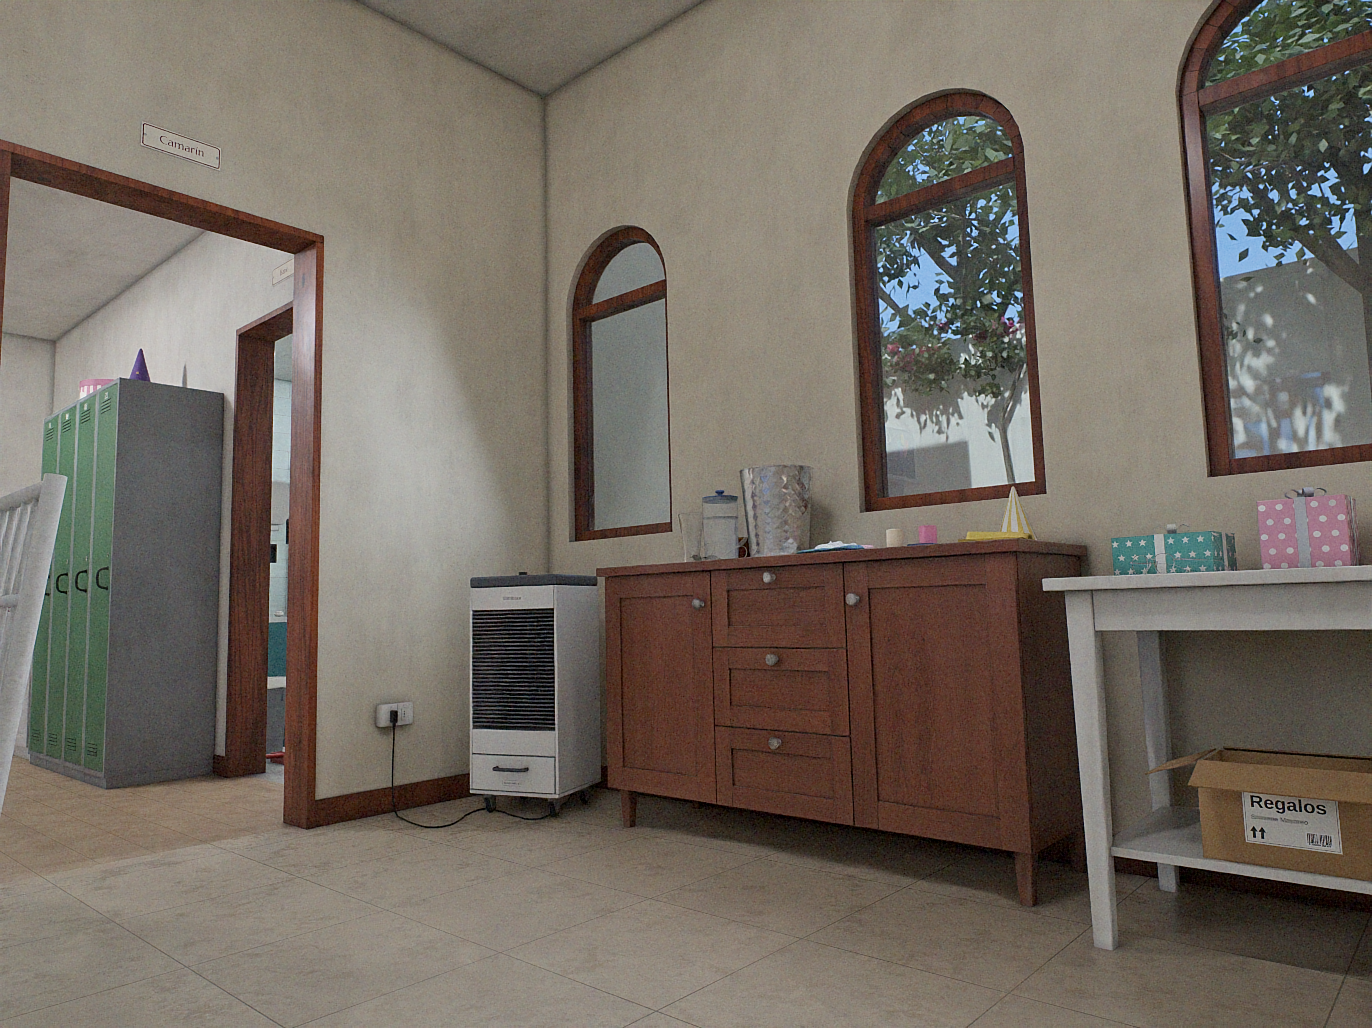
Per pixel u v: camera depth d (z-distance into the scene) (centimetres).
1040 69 264.1
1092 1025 152.0
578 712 327.3
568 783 317.6
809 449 309.7
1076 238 254.4
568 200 402.8
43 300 564.8
